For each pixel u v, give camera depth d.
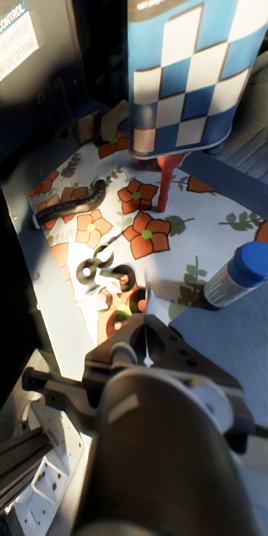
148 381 0.073
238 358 0.179
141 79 0.154
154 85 0.152
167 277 0.237
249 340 0.182
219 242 0.231
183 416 0.060
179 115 0.163
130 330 0.145
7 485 0.316
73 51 0.452
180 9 0.119
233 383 0.085
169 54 0.136
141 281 0.248
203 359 0.103
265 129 0.490
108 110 0.471
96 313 0.252
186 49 0.131
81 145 0.449
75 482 0.463
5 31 0.375
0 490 0.300
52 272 0.314
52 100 0.492
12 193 0.476
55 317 0.275
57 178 0.427
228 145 0.508
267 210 0.227
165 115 0.166
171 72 0.143
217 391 0.069
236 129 0.519
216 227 0.240
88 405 0.095
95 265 0.283
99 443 0.061
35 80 0.448
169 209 0.279
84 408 0.094
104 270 0.276
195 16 0.119
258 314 0.188
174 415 0.059
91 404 0.104
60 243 0.335
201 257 0.232
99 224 0.319
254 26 0.117
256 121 0.530
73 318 0.263
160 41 0.132
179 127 0.170
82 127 0.438
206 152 0.515
